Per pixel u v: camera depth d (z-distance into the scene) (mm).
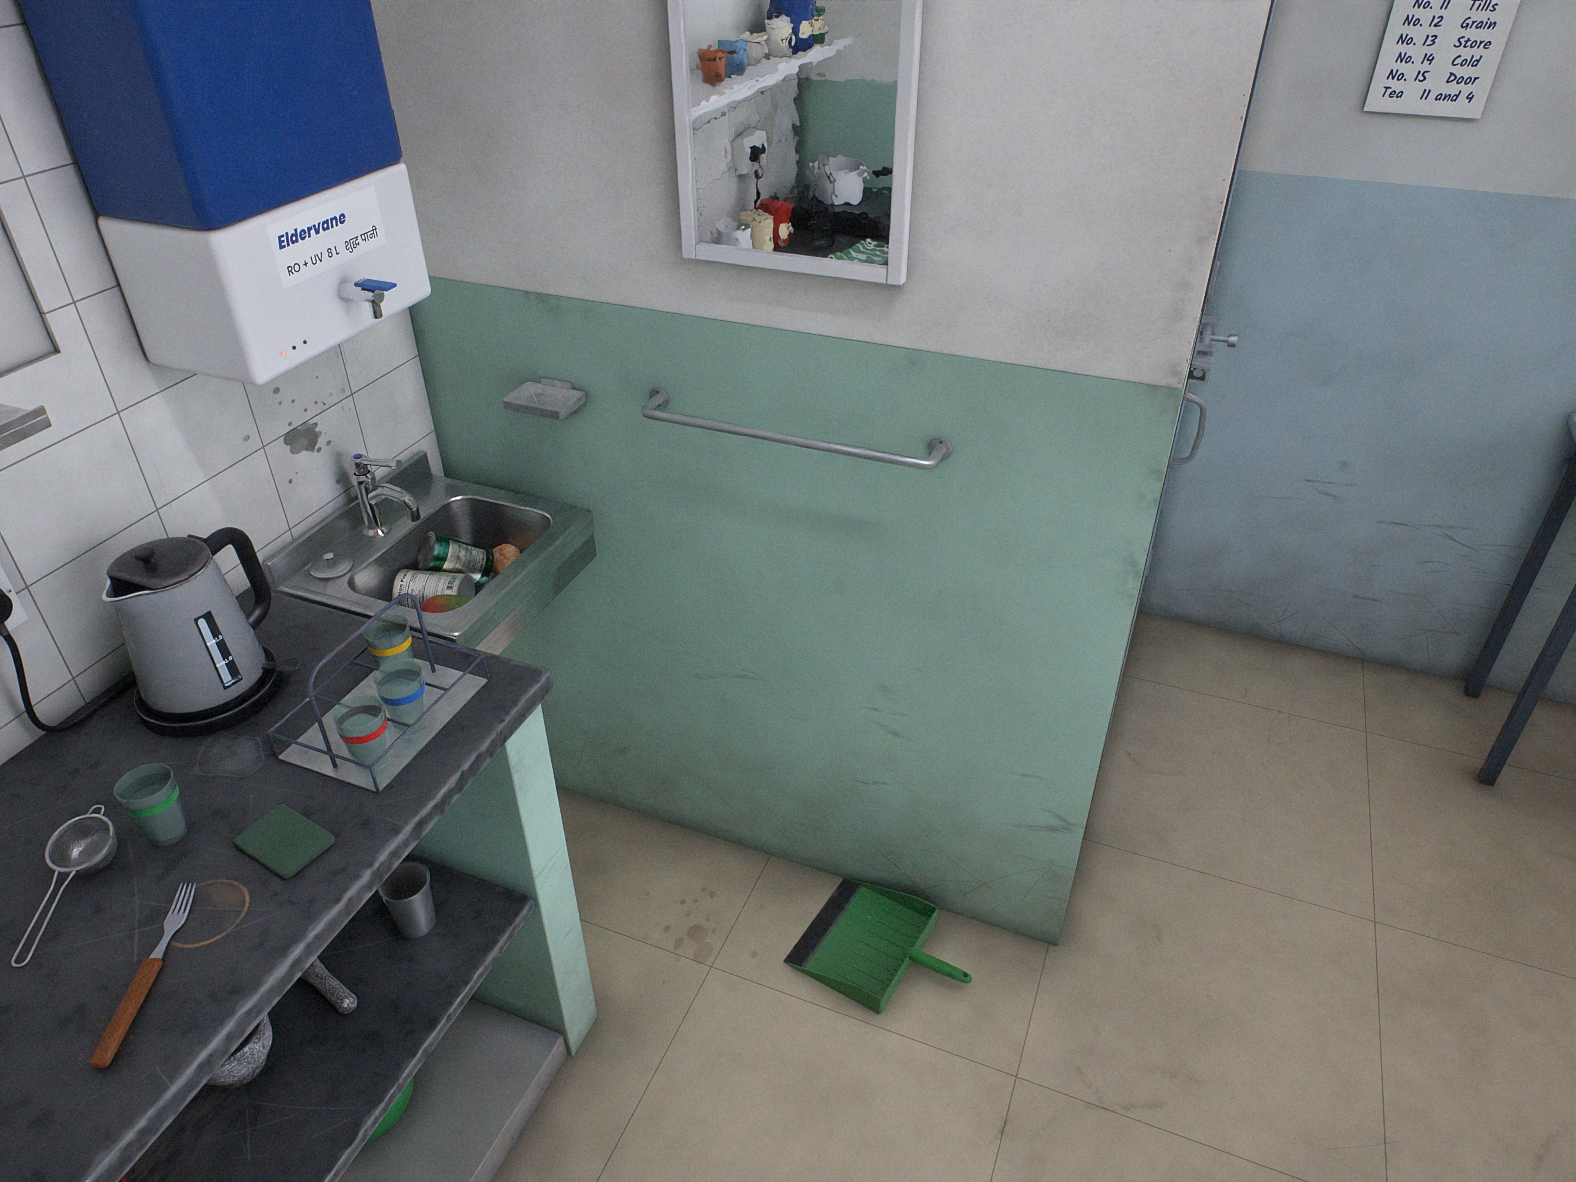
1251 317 2502
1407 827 2379
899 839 2145
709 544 1917
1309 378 2526
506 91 1592
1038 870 2041
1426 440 2500
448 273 1816
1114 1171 1778
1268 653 2879
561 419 1784
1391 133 2206
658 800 2380
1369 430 2537
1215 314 2529
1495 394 2393
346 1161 1375
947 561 1740
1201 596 2940
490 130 1638
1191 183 1306
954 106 1363
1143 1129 1835
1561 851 2320
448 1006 1541
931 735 1960
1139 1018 2005
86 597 1431
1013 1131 1834
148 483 1481
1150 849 2334
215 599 1373
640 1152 1811
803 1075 1920
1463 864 2293
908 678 1907
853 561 1813
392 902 1576
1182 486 2790
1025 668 1796
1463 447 2478
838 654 1940
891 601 1828
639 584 2039
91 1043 1054
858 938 2150
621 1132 1839
